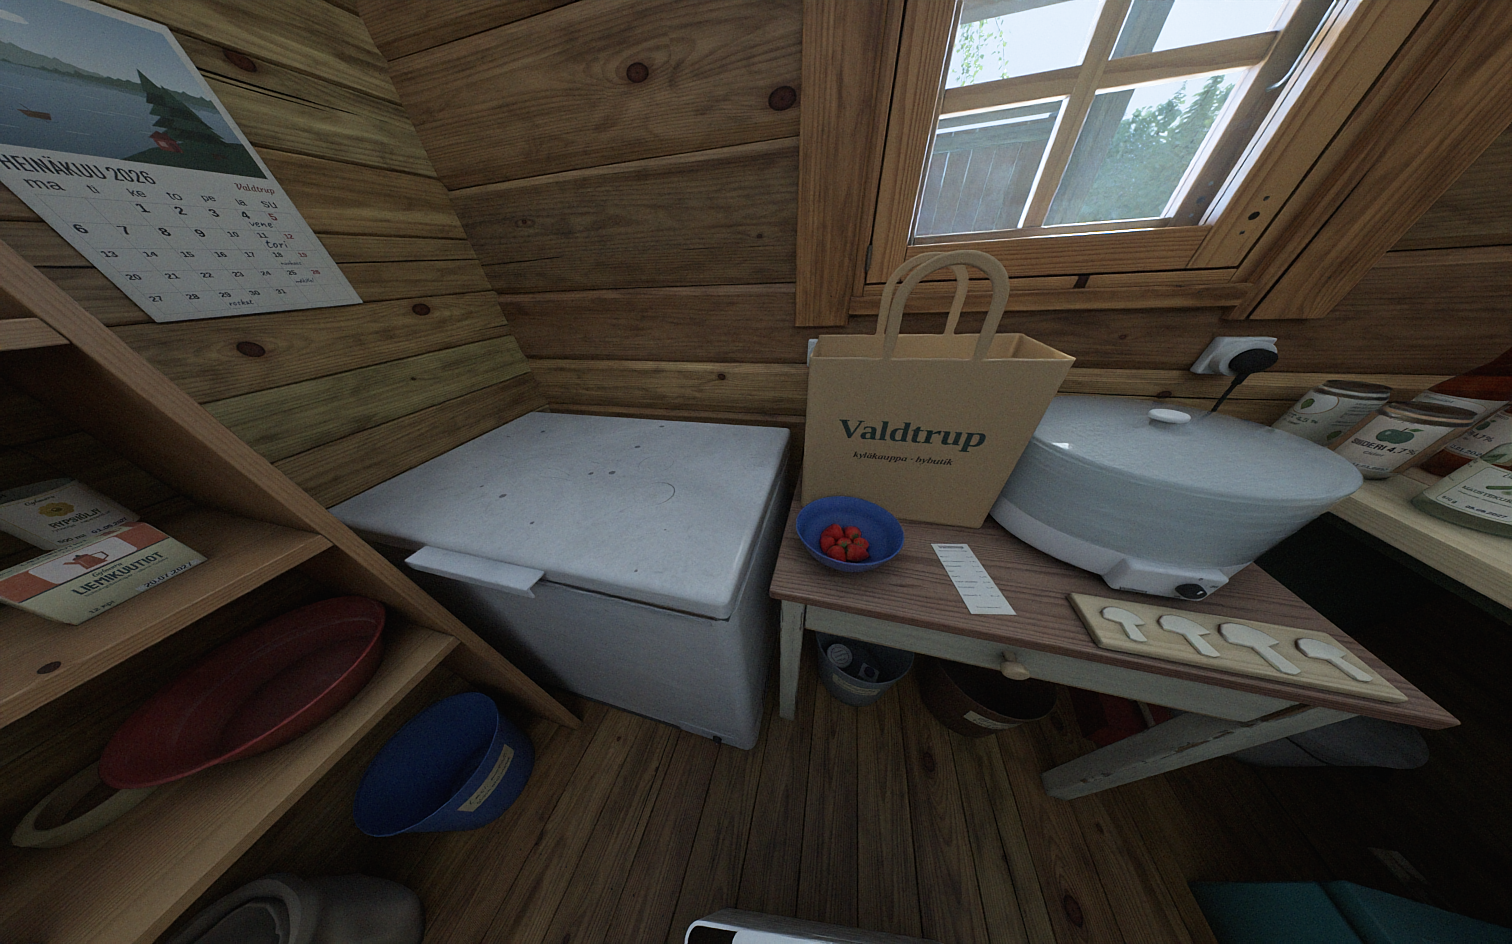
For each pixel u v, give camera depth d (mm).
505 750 786
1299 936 528
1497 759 638
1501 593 350
